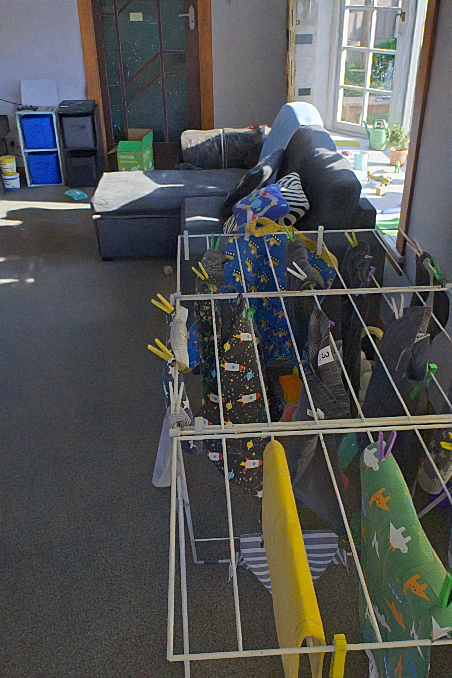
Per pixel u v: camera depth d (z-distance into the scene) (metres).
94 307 3.457
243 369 1.210
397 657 0.768
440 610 0.644
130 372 2.896
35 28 5.073
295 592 0.675
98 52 5.200
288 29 4.563
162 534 2.066
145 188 3.857
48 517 2.137
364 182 3.689
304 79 4.366
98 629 1.772
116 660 1.692
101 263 3.971
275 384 2.797
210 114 5.470
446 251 2.296
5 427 2.560
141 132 5.470
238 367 1.211
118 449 2.434
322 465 1.318
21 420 2.599
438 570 0.688
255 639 1.739
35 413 2.638
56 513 2.152
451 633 0.621
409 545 0.723
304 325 1.383
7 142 5.473
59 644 1.734
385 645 0.625
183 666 1.675
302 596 0.667
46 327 3.271
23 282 3.745
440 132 2.307
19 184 5.327
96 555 1.996
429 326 1.378
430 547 0.718
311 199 2.821
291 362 1.806
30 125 5.152
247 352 1.204
